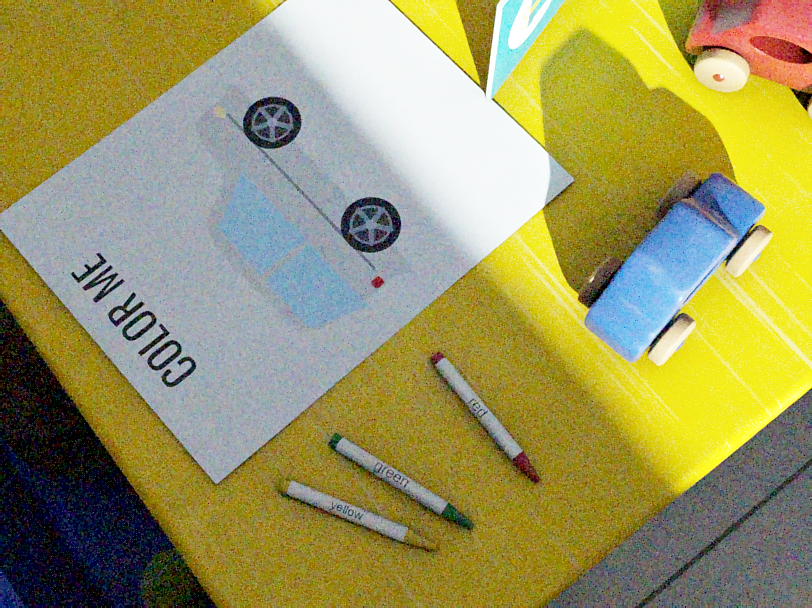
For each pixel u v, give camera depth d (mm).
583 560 626
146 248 688
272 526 633
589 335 668
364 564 626
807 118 715
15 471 1102
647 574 1074
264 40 735
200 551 629
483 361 664
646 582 1071
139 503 1096
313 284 680
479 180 701
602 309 636
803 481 1102
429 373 661
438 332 670
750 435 653
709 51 698
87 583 1058
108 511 1094
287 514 635
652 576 1073
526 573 623
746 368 661
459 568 625
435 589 621
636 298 626
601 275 646
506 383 659
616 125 714
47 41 737
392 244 688
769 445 1114
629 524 633
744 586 1069
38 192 700
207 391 657
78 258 685
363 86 723
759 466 1107
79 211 696
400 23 737
